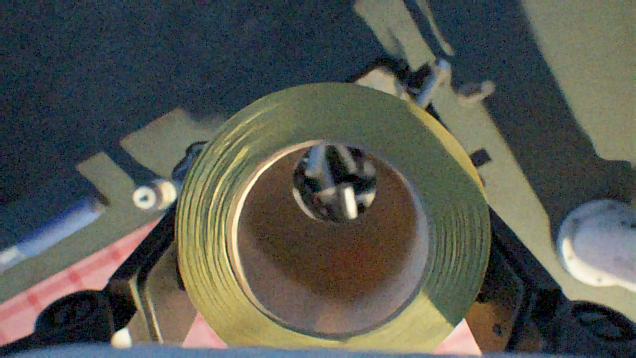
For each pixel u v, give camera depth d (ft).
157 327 0.261
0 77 3.715
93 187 1.706
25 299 1.752
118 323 0.235
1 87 3.723
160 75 3.677
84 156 3.757
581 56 1.610
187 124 1.673
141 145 1.685
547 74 1.619
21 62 3.699
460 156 0.267
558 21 1.601
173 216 0.316
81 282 1.739
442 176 0.268
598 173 1.647
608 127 1.631
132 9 3.633
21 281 1.749
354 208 1.354
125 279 0.237
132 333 0.240
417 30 1.618
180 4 3.619
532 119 1.636
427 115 0.264
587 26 1.600
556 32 1.605
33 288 1.747
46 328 0.209
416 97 1.340
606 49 1.606
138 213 1.710
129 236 1.717
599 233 1.503
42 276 1.744
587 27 1.600
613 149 1.638
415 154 0.266
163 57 3.662
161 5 3.624
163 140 1.681
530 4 1.599
